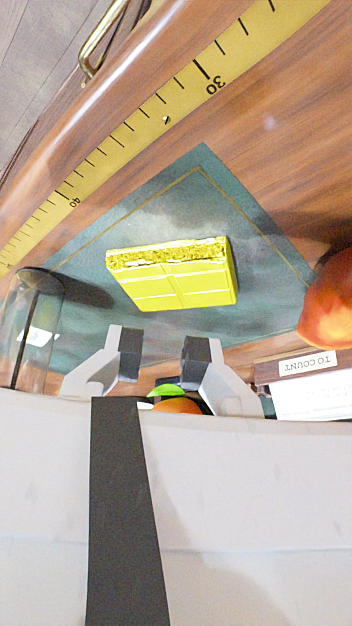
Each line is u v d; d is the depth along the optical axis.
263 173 0.147
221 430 0.086
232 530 0.064
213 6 0.087
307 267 0.214
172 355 0.399
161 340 0.355
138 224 0.187
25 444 0.072
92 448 0.071
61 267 0.232
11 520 0.058
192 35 0.095
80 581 0.054
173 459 0.077
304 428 0.091
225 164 0.144
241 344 0.353
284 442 0.086
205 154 0.140
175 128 0.129
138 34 0.099
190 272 0.203
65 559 0.056
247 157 0.140
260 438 0.086
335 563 0.063
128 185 0.160
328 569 0.062
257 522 0.066
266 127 0.125
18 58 0.809
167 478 0.072
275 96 0.112
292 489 0.074
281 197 0.160
